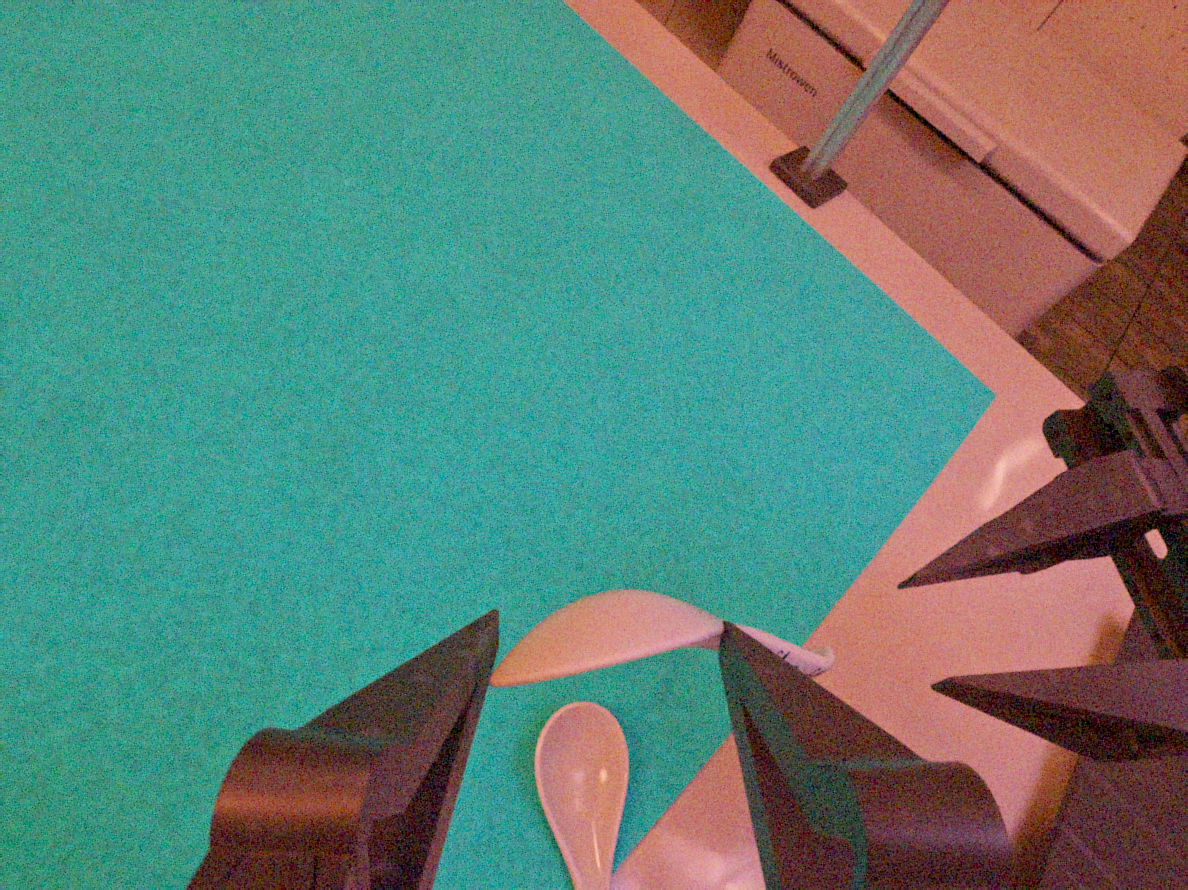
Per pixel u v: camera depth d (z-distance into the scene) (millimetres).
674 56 770
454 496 409
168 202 445
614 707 378
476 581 387
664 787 366
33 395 358
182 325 405
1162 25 1457
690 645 201
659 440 483
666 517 452
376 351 441
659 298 556
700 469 482
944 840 100
